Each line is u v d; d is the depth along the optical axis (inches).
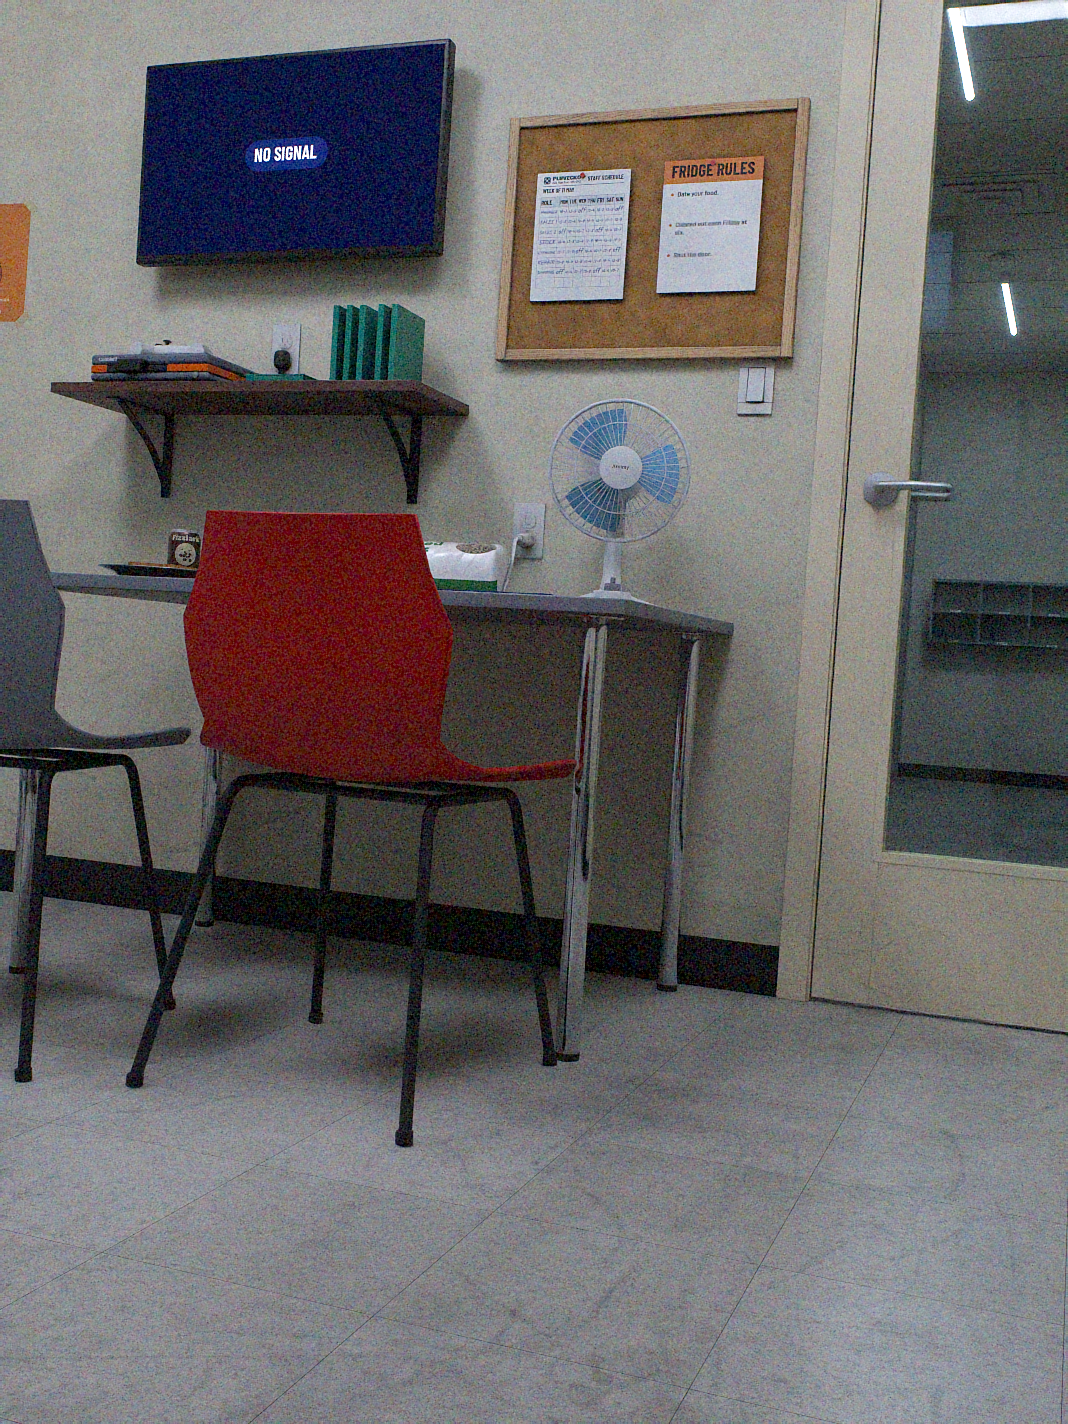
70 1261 58.40
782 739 115.71
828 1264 63.02
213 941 123.54
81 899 138.09
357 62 124.03
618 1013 106.91
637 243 118.63
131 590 101.76
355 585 76.69
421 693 76.69
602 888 120.86
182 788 134.41
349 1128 77.02
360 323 119.65
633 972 119.87
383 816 127.55
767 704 116.09
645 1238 64.61
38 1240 60.22
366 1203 66.62
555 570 121.98
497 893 124.01
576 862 92.41
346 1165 71.41
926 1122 84.75
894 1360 54.40
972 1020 112.10
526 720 122.98
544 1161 73.83
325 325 129.00
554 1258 61.78
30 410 139.72
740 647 116.77
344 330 121.37
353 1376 50.56
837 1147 79.10
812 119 114.45
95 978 107.32
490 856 124.20
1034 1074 97.16
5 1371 49.37
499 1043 96.28
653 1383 51.44
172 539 120.28
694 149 116.97
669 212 117.32
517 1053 94.08
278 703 79.55
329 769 80.66
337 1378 50.35
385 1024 99.33
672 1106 84.68
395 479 126.85
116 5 136.01
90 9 136.99
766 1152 77.49
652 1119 81.96
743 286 115.36
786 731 115.60
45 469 139.20
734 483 116.81
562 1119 80.91
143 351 125.89
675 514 110.36
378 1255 60.92
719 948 117.42
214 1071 85.78
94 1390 48.50
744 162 115.24
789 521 115.36
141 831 96.98
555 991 112.85
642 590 119.46
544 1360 52.63
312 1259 60.09
